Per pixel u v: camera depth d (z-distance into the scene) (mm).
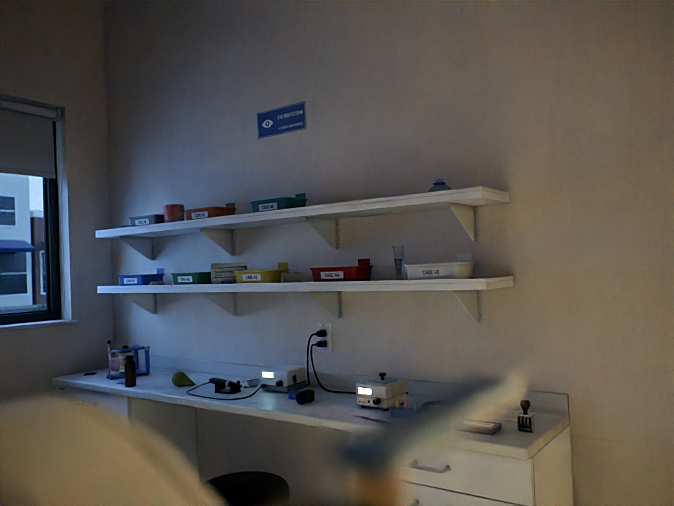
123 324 3048
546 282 1798
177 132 2792
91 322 3000
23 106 2794
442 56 1995
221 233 2521
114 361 2863
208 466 2680
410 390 2053
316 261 2313
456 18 1965
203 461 2699
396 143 2101
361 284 1915
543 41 1799
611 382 1693
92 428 215
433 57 2015
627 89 1665
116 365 2853
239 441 2564
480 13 1916
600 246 1708
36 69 2828
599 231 1710
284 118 2401
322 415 1855
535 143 1815
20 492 174
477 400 146
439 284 1753
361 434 121
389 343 2122
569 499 1719
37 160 2876
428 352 2032
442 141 1997
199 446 2715
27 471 183
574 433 1753
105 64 3128
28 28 2806
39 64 2841
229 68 2588
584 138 1732
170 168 2824
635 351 1656
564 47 1764
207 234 2458
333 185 2263
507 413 1784
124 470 196
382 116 2134
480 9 1916
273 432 2449
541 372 1808
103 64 3118
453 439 1567
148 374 2724
